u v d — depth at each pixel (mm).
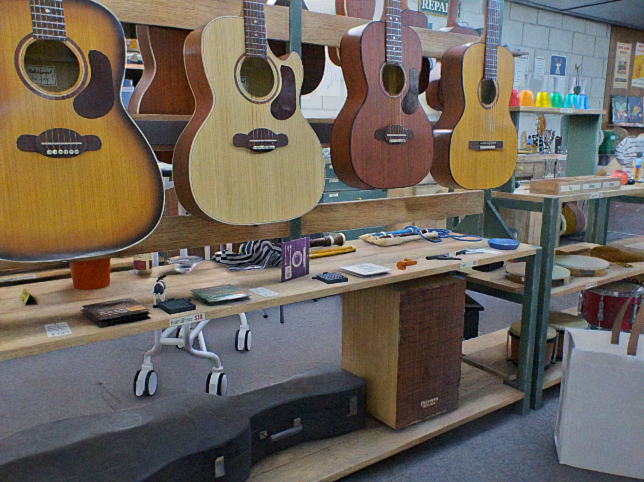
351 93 1684
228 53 1357
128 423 1631
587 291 2951
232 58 1364
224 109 1360
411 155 1750
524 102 2323
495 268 2592
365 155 1643
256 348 2915
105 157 1207
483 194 2263
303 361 2756
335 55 1842
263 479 1655
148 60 1500
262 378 2564
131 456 1467
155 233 1498
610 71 6203
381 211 1957
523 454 1979
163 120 1463
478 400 2151
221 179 1368
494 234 2263
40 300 1427
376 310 1926
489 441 2059
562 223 5350
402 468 1890
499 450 2002
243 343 2819
